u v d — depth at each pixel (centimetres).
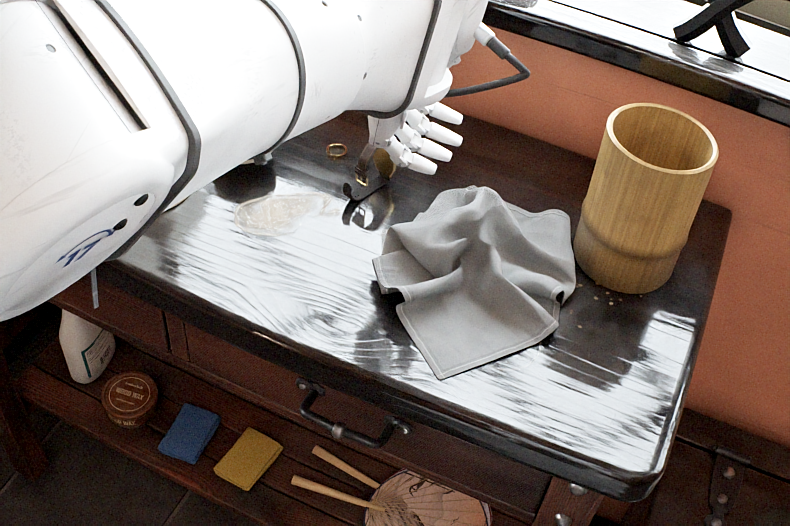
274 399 88.8
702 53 82.1
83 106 25.8
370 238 84.4
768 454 108.5
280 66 35.9
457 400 71.5
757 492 104.2
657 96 88.6
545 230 85.2
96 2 28.8
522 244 81.6
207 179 34.6
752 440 110.0
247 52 33.9
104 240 29.2
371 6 42.7
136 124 28.0
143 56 28.7
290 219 85.5
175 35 30.9
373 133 72.5
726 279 99.5
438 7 45.7
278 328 75.6
